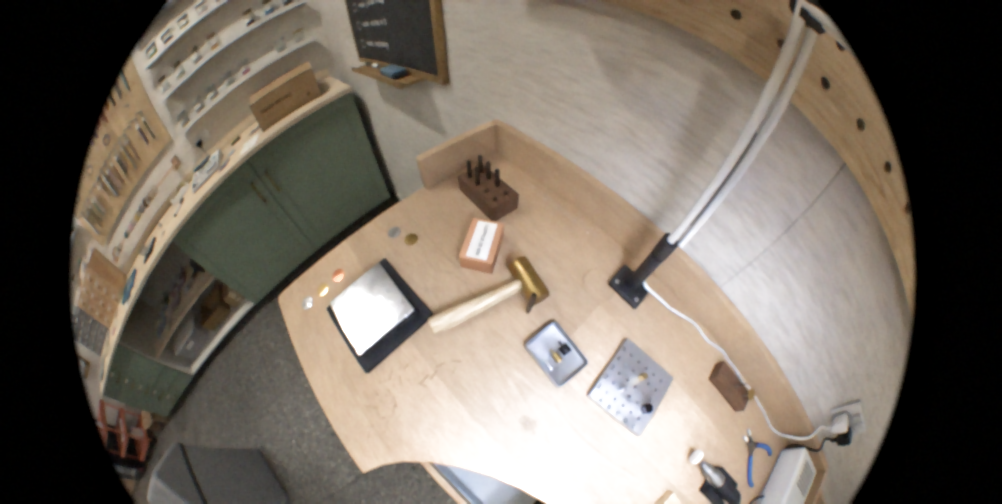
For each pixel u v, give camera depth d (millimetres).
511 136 464
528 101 396
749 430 241
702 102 184
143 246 486
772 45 59
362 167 1296
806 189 121
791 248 169
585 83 292
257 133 798
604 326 356
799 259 162
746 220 218
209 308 1152
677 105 213
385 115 945
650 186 324
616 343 344
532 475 264
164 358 688
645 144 288
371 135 1305
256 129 817
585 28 223
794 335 196
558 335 350
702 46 135
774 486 151
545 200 468
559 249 417
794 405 193
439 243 424
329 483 877
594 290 383
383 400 309
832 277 117
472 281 392
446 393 316
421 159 418
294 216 1151
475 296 380
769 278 216
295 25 660
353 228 1610
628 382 306
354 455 268
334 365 328
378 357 325
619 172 355
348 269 403
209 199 669
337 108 937
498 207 417
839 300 110
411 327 346
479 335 353
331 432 1017
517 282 364
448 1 315
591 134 349
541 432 291
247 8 353
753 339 258
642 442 274
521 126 454
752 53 84
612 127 312
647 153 294
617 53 222
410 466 971
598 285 387
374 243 426
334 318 350
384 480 925
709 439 258
